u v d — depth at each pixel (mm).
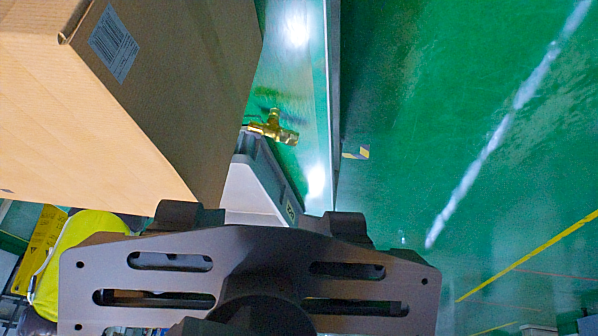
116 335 5435
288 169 665
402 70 1518
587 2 1153
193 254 148
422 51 1417
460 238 3031
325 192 726
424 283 160
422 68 1492
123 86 180
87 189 289
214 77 286
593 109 1547
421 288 159
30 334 787
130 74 184
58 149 231
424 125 1811
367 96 1689
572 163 1899
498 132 1772
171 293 169
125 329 5499
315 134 554
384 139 1966
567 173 1984
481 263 3502
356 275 171
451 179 2225
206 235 147
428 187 2355
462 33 1320
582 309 4358
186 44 237
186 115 245
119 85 177
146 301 163
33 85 173
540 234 2722
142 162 229
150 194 277
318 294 155
